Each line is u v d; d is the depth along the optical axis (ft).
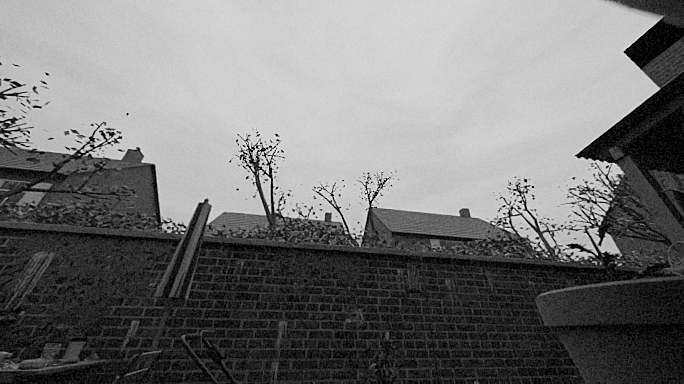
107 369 5.916
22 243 6.833
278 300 7.393
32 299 6.293
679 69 12.210
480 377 7.438
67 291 6.495
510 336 8.229
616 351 0.480
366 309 7.769
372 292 8.058
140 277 6.993
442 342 7.711
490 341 8.028
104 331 6.257
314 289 7.755
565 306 0.554
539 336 8.423
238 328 6.855
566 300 0.552
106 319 6.380
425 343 7.611
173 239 7.588
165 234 7.588
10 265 6.546
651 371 0.440
